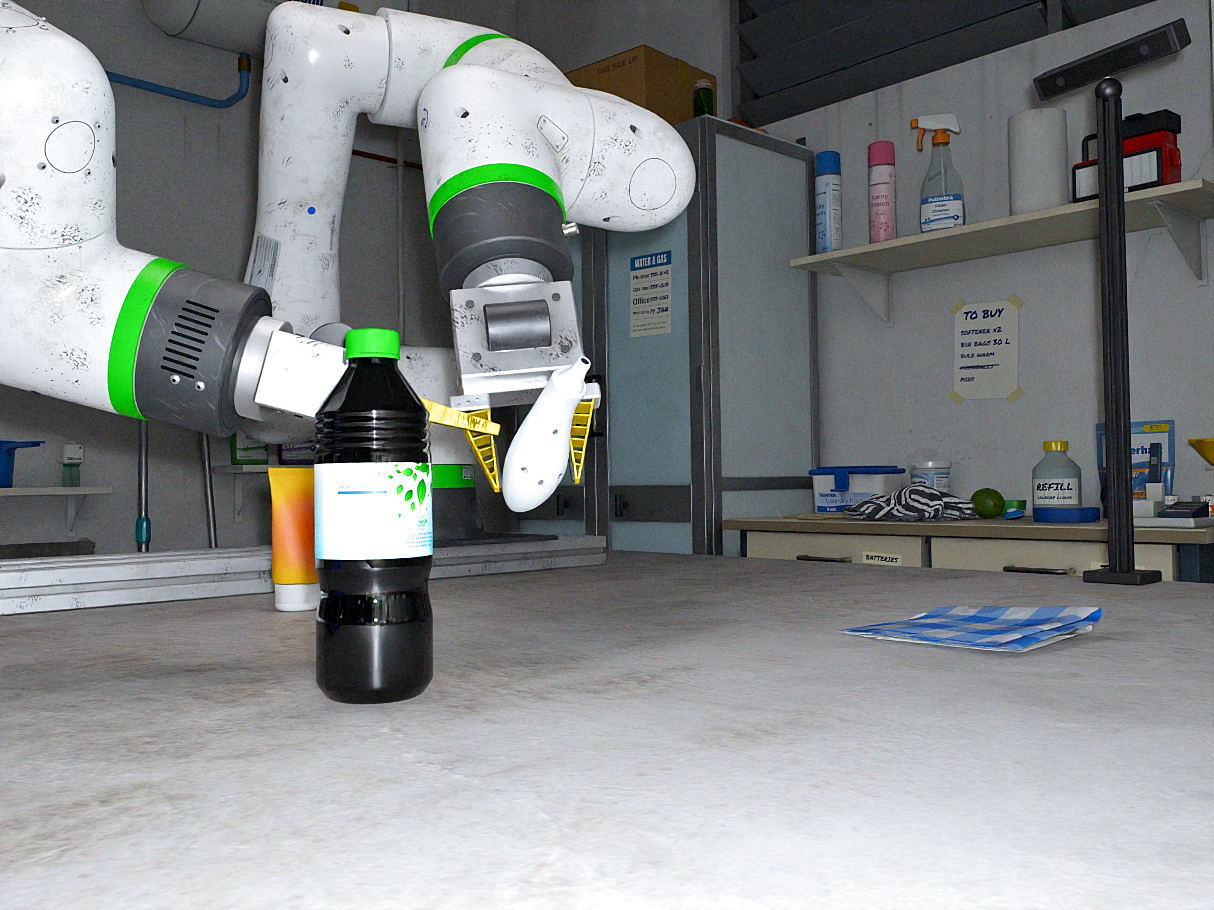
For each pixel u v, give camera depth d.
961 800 0.391
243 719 0.543
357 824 0.373
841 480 2.431
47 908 0.302
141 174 2.758
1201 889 0.304
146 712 0.564
